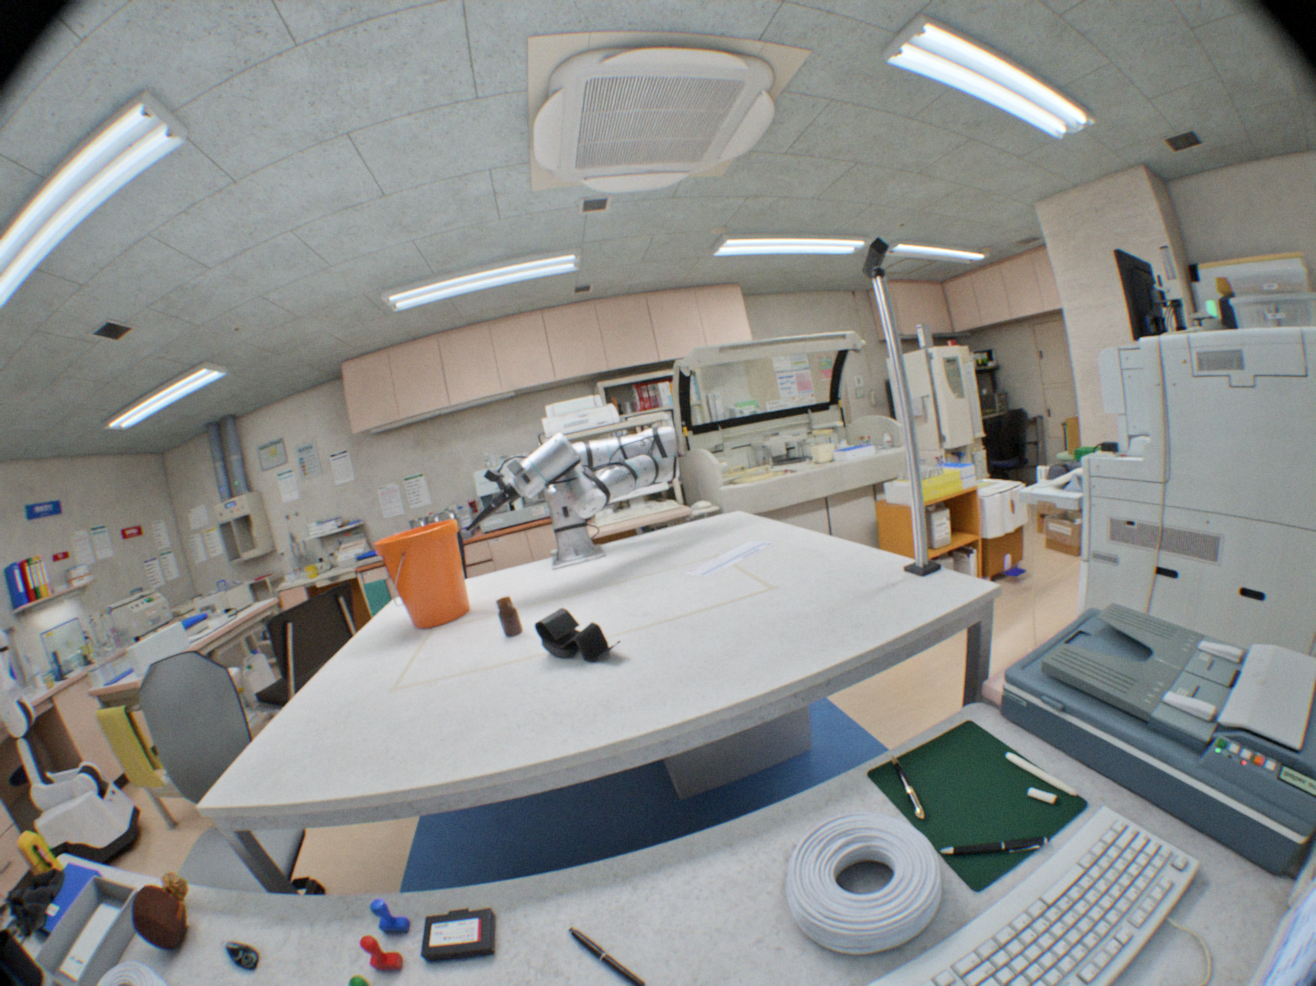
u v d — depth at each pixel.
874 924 0.301
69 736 1.023
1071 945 0.196
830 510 2.476
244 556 3.221
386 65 0.717
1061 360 3.482
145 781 1.031
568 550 1.642
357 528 3.710
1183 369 0.686
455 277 2.314
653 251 2.769
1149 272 0.855
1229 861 0.146
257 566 3.476
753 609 0.913
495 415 3.883
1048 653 0.561
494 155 1.363
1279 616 0.462
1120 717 0.374
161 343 1.433
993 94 1.023
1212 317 0.681
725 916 0.398
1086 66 0.668
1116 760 0.355
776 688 0.619
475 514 3.966
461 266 2.274
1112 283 1.781
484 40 0.762
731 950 0.351
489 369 3.411
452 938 0.374
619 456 1.557
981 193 2.051
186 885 0.333
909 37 0.811
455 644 1.039
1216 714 0.260
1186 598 0.790
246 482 3.344
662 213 2.227
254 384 2.701
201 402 2.463
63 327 0.724
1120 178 1.365
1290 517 0.425
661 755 0.600
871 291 4.480
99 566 1.975
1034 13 0.526
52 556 1.430
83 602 1.709
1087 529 1.149
